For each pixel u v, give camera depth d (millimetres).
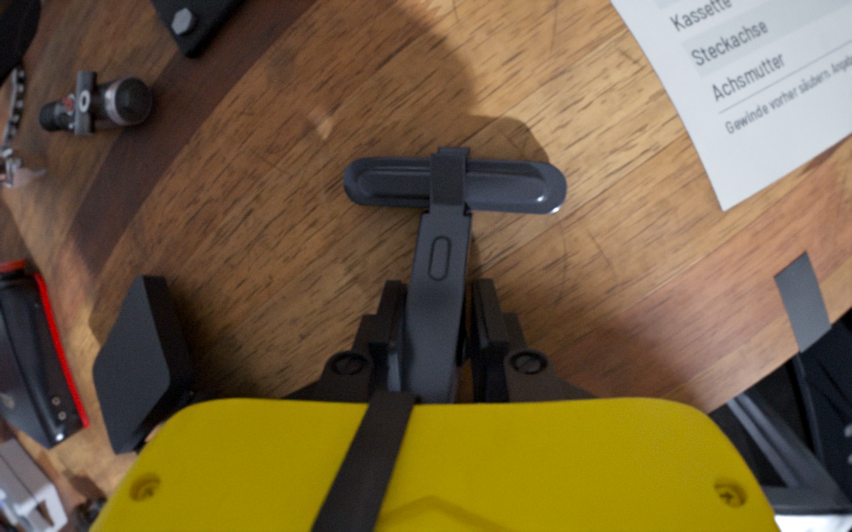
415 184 128
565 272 136
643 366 135
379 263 152
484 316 108
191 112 160
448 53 129
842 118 93
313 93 144
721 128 110
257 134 153
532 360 95
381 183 130
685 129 114
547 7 117
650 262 127
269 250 164
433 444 52
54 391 221
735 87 105
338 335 164
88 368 229
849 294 105
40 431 206
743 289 119
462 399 157
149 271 187
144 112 160
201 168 164
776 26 94
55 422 216
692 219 120
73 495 320
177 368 149
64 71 179
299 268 162
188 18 136
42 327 218
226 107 154
